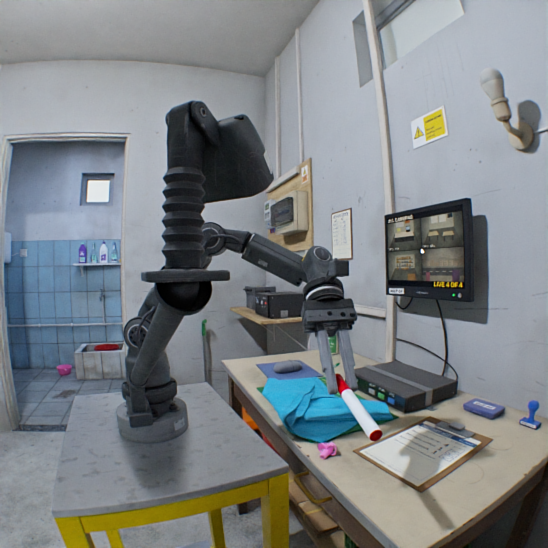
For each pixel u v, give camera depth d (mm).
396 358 1112
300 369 1112
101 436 539
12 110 1647
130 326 567
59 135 1820
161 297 241
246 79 2305
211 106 2208
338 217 1454
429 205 869
